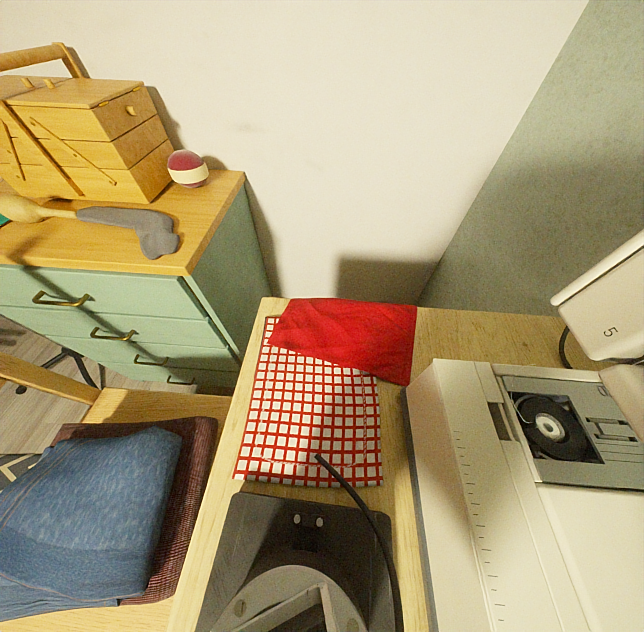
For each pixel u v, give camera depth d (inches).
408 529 7.71
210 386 40.40
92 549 10.91
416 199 25.06
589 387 6.75
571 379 6.90
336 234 29.44
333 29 15.90
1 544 10.86
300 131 20.81
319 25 15.80
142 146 18.21
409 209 26.04
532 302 16.73
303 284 37.75
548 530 4.91
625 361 3.95
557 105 15.87
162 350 26.69
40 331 24.81
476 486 5.33
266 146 21.97
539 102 17.34
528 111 18.31
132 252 16.07
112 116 15.67
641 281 3.46
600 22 13.52
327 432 9.22
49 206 19.19
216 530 7.60
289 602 4.42
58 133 15.47
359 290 37.97
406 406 9.24
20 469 32.86
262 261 33.30
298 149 21.98
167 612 13.97
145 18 16.10
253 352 11.37
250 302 29.46
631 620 4.22
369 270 34.14
